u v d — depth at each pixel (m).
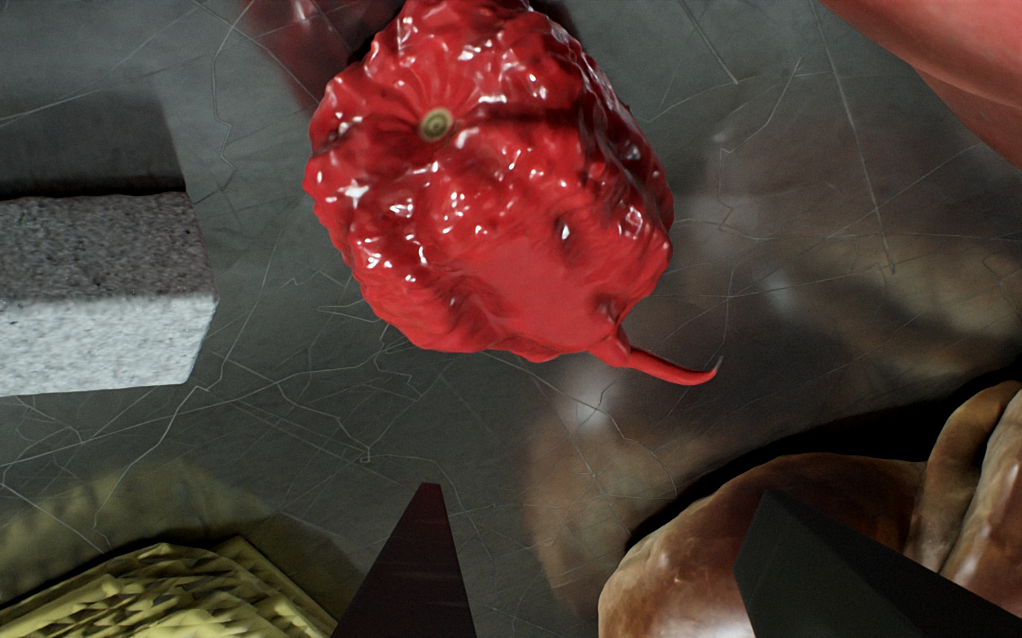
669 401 0.273
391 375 0.235
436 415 0.249
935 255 0.263
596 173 0.161
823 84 0.212
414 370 0.236
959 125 0.232
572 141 0.158
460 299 0.171
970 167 0.243
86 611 0.246
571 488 0.288
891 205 0.245
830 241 0.247
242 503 0.251
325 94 0.173
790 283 0.254
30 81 0.161
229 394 0.224
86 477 0.229
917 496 0.300
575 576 0.323
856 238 0.249
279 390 0.228
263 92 0.176
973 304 0.284
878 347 0.285
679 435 0.286
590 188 0.161
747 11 0.194
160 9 0.160
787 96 0.211
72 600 0.244
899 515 0.295
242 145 0.182
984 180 0.248
